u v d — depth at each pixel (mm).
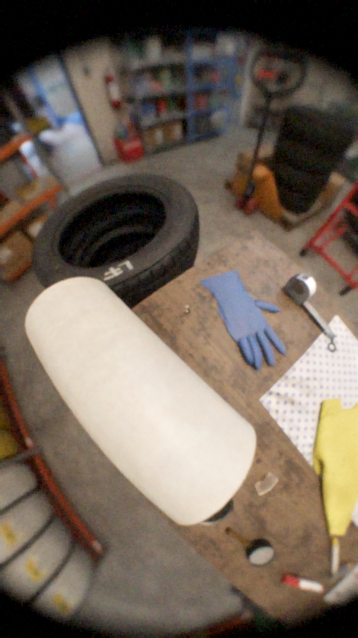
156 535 795
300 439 266
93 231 672
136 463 133
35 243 428
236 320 330
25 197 956
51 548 472
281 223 1405
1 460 666
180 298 357
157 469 129
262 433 277
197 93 1526
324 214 1473
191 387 179
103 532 800
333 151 692
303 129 657
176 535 792
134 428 139
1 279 1239
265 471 257
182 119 1785
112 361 161
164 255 378
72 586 378
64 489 893
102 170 1935
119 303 233
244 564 199
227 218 1455
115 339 176
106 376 153
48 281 377
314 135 653
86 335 168
